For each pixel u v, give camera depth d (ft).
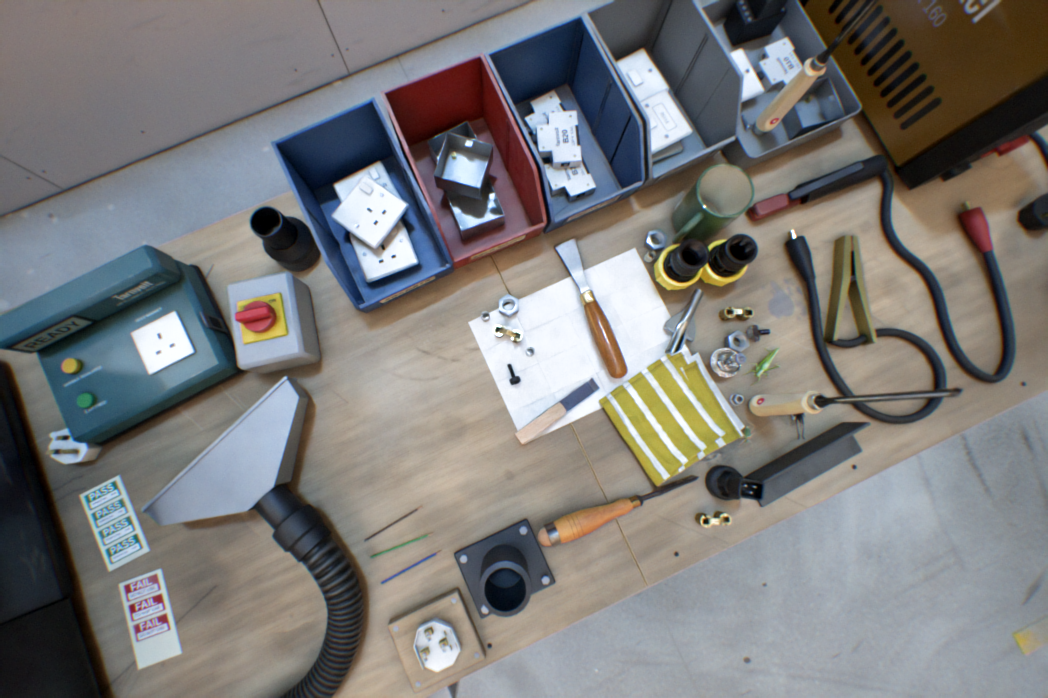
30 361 2.268
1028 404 5.353
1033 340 2.285
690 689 4.943
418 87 2.049
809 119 2.422
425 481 2.192
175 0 4.283
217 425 2.227
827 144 2.425
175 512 1.975
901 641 5.009
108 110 4.971
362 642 2.096
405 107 2.132
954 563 5.117
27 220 5.645
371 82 5.897
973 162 2.412
